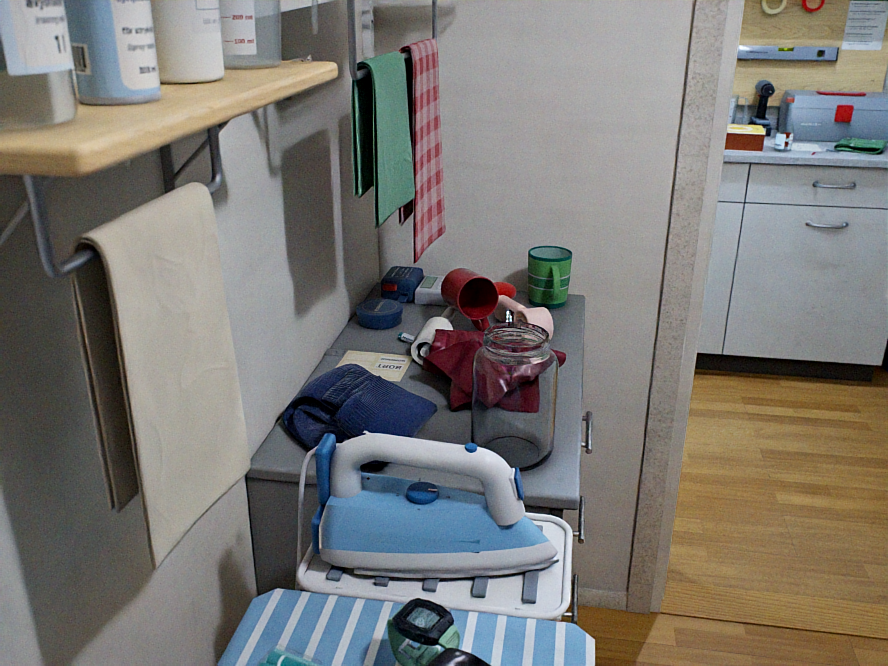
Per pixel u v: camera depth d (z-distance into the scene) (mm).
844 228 3097
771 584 2244
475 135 1754
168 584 967
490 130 1745
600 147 1722
